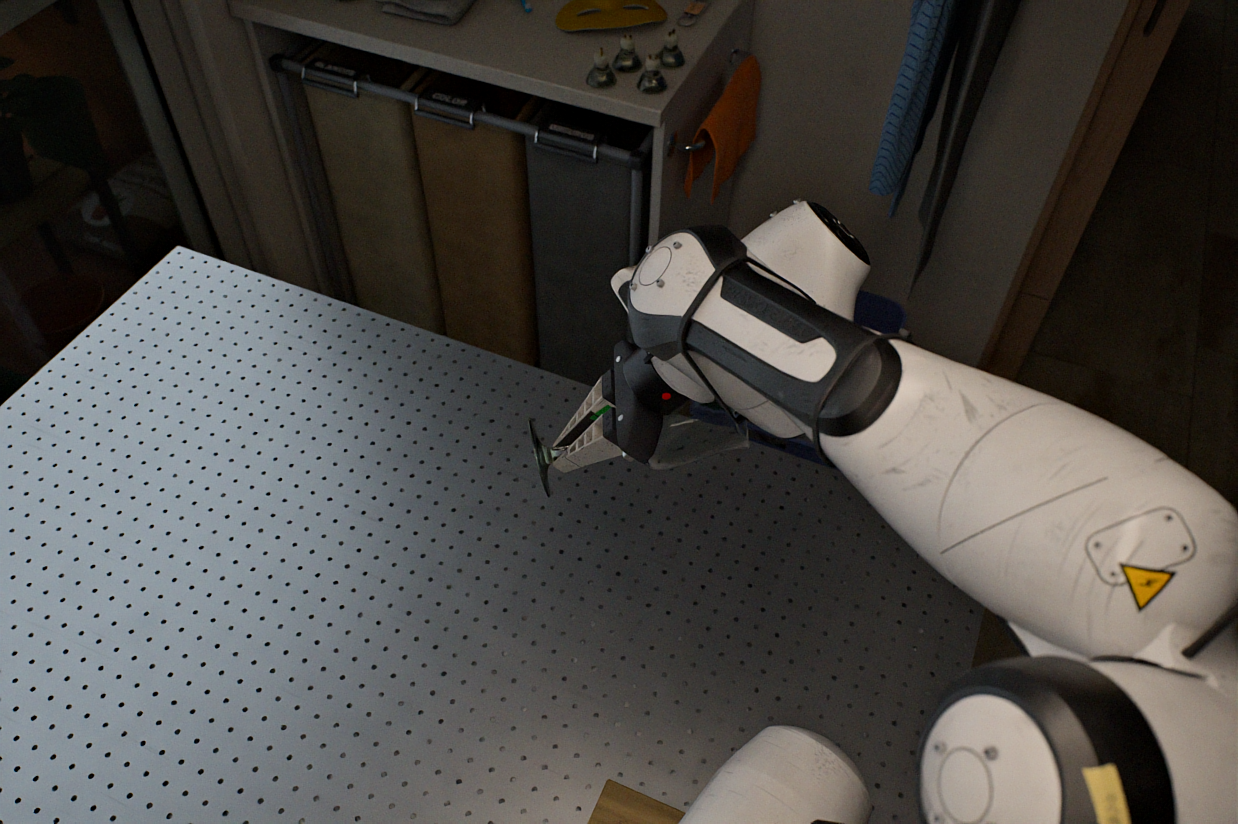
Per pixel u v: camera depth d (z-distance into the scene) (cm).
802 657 117.6
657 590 123.8
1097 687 38.2
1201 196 295.2
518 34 171.9
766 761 68.8
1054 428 47.9
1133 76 179.0
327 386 142.4
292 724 111.0
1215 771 37.5
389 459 134.5
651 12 174.0
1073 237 205.7
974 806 37.8
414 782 107.3
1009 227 205.0
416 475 132.9
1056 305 264.3
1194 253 278.9
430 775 107.8
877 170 149.3
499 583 122.9
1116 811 35.1
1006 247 208.6
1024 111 186.8
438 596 121.6
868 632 119.8
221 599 120.6
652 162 169.2
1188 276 272.8
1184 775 36.9
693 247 67.2
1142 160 305.8
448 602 121.1
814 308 58.0
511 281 209.0
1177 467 45.1
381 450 135.4
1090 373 249.1
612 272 196.3
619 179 178.6
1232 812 37.2
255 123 195.2
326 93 192.1
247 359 145.4
